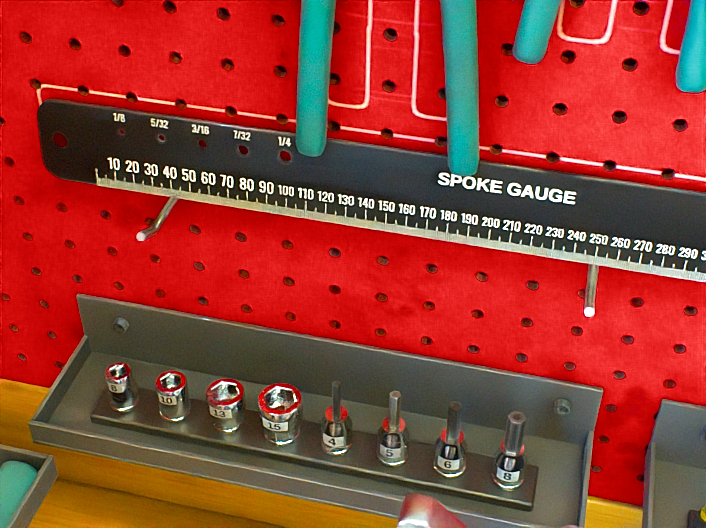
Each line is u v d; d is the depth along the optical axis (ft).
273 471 1.801
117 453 1.870
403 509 0.713
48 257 1.957
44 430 1.881
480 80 1.504
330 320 1.880
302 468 1.864
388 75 1.535
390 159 1.606
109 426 1.935
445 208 1.625
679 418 1.806
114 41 1.616
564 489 1.833
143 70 1.637
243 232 1.799
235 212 1.775
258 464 1.870
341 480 1.844
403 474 1.826
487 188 1.591
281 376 1.989
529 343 1.798
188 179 1.712
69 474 2.370
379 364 1.904
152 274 1.918
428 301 1.954
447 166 1.588
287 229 1.770
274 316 1.909
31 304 2.053
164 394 1.862
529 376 1.836
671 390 1.786
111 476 2.334
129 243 1.882
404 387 1.926
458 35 1.383
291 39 1.537
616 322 1.722
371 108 1.578
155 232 1.671
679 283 1.642
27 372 2.193
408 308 1.816
